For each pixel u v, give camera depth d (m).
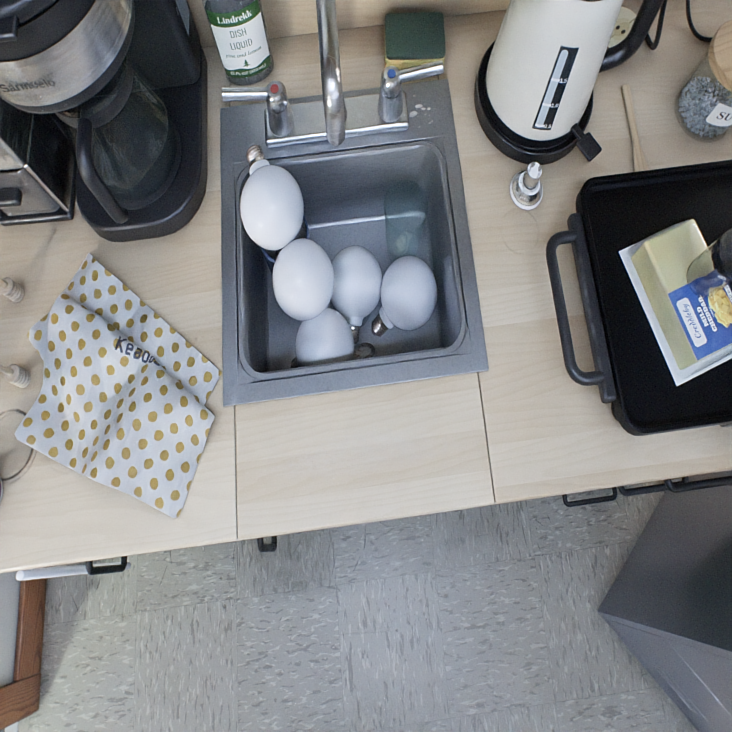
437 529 1.503
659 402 0.606
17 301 0.709
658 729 1.371
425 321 0.797
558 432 0.655
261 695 1.407
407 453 0.653
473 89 0.781
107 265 0.722
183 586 1.477
